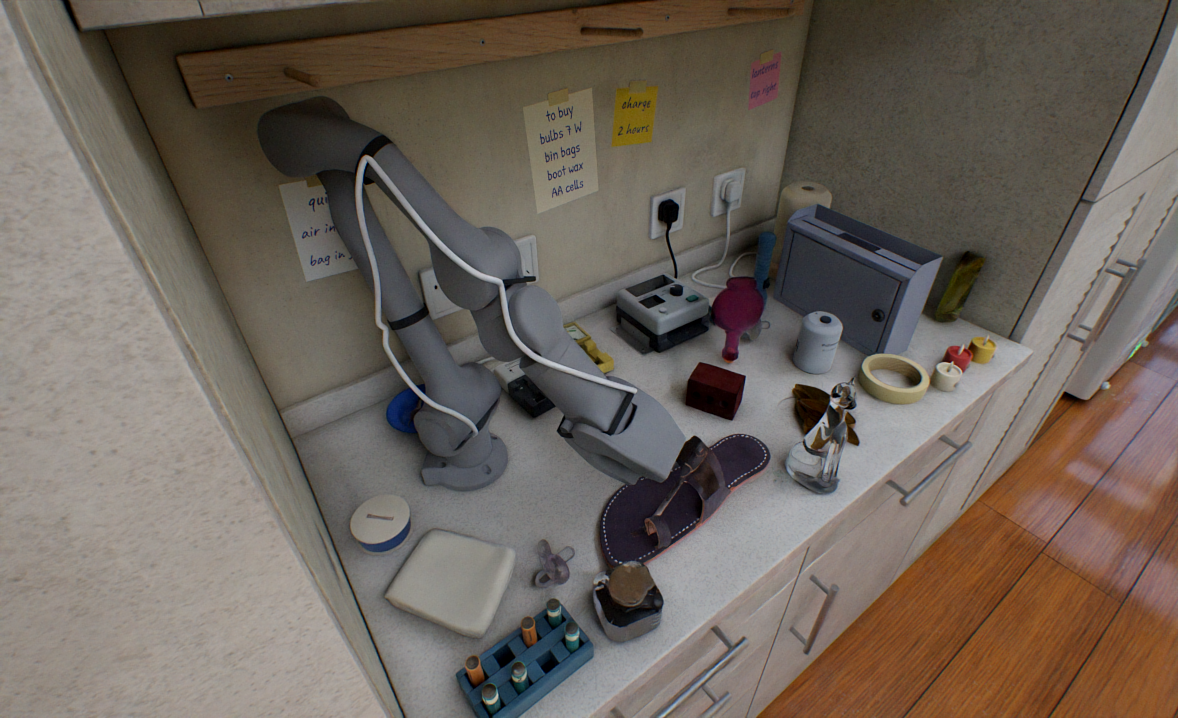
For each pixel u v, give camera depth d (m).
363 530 0.675
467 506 0.733
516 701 0.520
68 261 0.165
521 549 0.680
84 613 0.218
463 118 0.773
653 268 1.133
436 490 0.755
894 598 1.512
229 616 0.261
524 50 0.759
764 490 0.740
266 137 0.554
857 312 0.951
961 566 1.580
